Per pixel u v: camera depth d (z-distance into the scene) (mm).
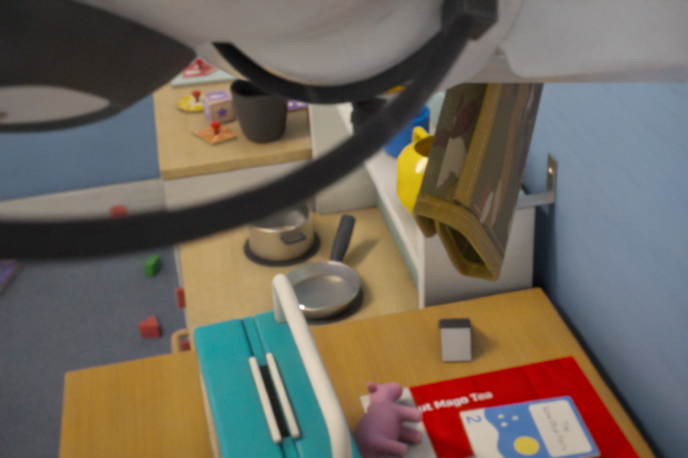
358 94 246
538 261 857
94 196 2400
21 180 2351
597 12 300
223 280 1287
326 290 1247
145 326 1996
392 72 240
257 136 1408
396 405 653
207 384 568
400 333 764
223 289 1269
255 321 619
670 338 630
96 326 2052
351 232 1309
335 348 751
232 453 516
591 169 715
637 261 661
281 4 188
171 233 119
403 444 617
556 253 810
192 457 656
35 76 195
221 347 596
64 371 1927
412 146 860
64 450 667
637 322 675
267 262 1320
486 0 225
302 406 546
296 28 203
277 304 609
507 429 662
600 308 736
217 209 126
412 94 178
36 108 225
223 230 127
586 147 718
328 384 505
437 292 810
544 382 706
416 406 689
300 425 533
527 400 690
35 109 226
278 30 202
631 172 651
